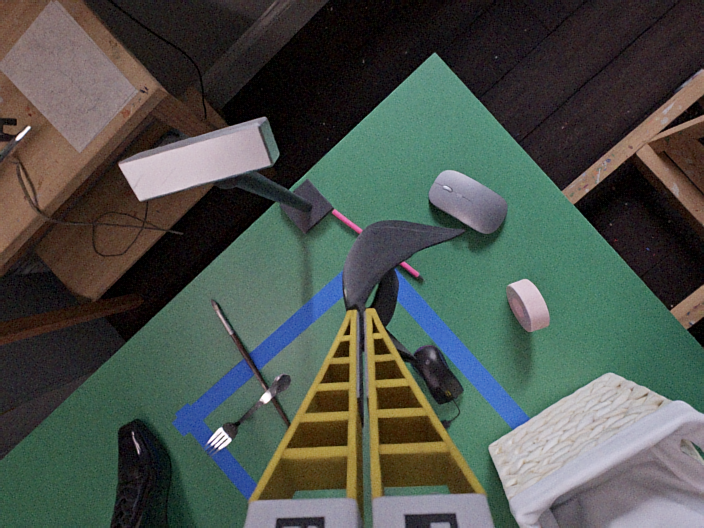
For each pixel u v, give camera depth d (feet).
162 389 1.937
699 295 3.667
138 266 4.680
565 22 4.036
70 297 4.530
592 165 3.759
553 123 4.110
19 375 3.392
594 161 4.093
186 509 1.965
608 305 1.703
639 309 1.691
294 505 0.323
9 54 2.013
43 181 2.043
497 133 1.704
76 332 4.232
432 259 1.766
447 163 1.733
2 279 3.961
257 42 3.974
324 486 0.399
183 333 1.908
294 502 0.325
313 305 1.833
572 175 4.174
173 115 2.275
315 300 1.830
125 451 1.847
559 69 4.069
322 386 0.429
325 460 0.363
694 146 3.265
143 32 2.983
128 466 1.823
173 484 1.963
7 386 3.244
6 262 2.347
